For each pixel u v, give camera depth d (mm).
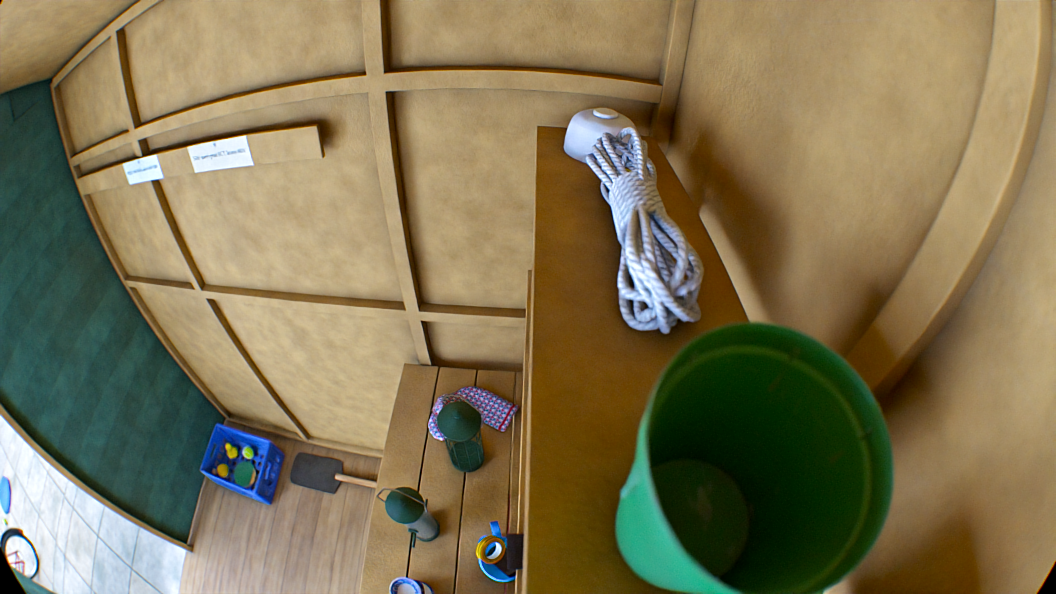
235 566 1067
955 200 105
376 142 663
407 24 545
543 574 178
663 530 104
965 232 99
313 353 1166
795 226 304
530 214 804
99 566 575
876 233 198
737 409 198
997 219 79
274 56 553
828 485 140
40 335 451
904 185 166
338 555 1270
